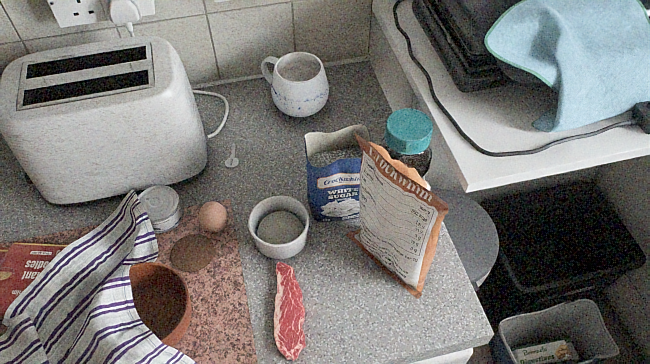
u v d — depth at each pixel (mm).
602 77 707
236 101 978
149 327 691
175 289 714
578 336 1503
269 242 765
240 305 725
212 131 931
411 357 693
